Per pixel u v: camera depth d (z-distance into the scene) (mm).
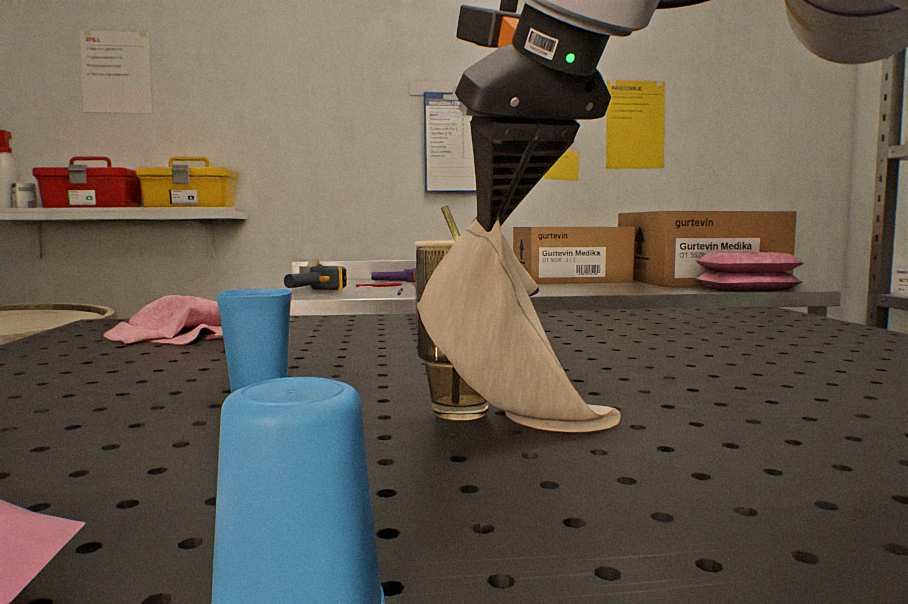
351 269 2094
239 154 2046
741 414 537
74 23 1942
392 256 2142
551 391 484
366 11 2041
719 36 2187
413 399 590
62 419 527
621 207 2215
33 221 1956
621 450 453
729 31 2189
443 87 2088
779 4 2199
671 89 2188
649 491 382
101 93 1973
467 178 2113
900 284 1548
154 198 1861
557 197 2185
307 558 213
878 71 2162
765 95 2231
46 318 1377
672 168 2221
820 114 2263
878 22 351
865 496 371
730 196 2258
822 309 1702
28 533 252
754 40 2203
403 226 2135
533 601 270
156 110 2001
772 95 2234
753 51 2207
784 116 2248
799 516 347
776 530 331
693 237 1794
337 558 217
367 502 235
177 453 449
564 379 480
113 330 922
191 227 2054
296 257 2105
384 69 2069
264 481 211
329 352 811
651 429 500
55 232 2006
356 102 2070
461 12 447
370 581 231
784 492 378
